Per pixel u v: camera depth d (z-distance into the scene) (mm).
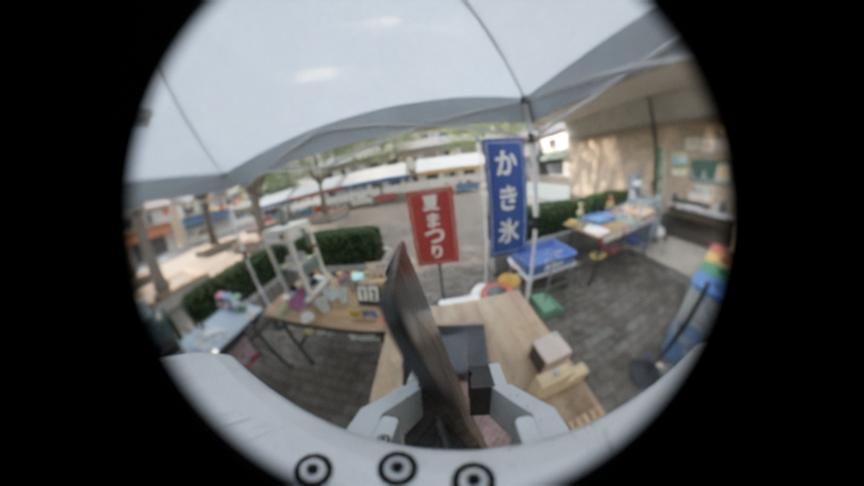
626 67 215
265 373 699
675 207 1028
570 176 4335
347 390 767
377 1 332
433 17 432
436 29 488
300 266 954
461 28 487
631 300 871
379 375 360
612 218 1388
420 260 1557
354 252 2036
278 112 694
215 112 445
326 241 1983
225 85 358
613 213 1573
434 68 702
